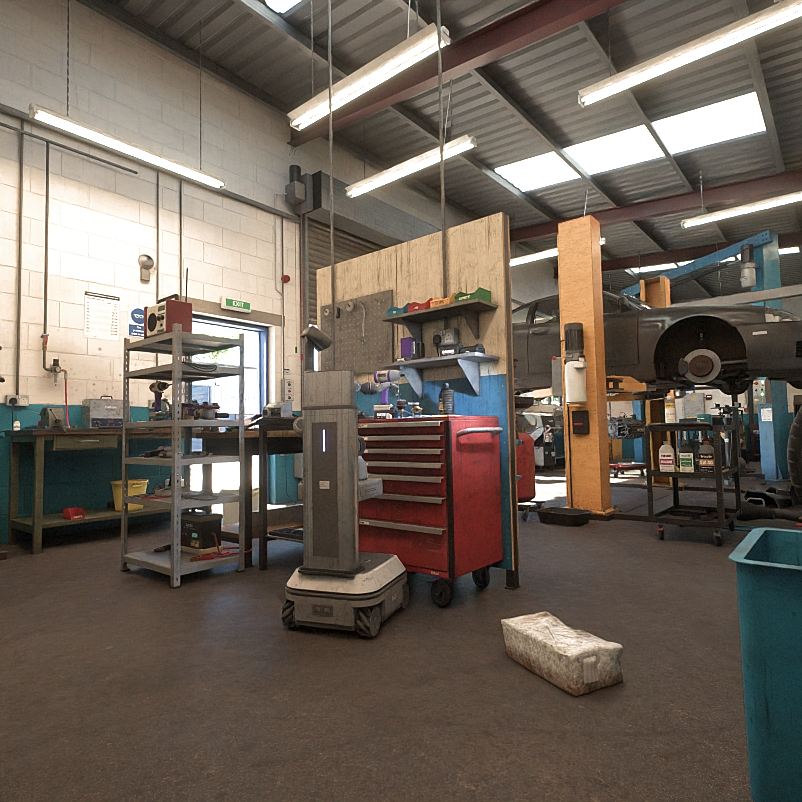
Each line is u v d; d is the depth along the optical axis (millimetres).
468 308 2858
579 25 4866
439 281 3119
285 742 1436
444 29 3482
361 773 1299
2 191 4411
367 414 3452
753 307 4806
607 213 9173
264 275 6372
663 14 4929
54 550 3986
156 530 4741
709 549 3599
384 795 1220
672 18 4993
